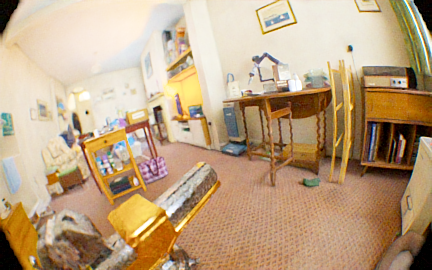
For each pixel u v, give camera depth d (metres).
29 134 0.973
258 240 0.672
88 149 1.049
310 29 1.029
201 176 0.805
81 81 3.487
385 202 0.423
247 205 0.995
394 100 0.441
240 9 1.518
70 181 1.432
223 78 2.205
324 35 0.948
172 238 0.555
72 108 3.800
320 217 0.661
